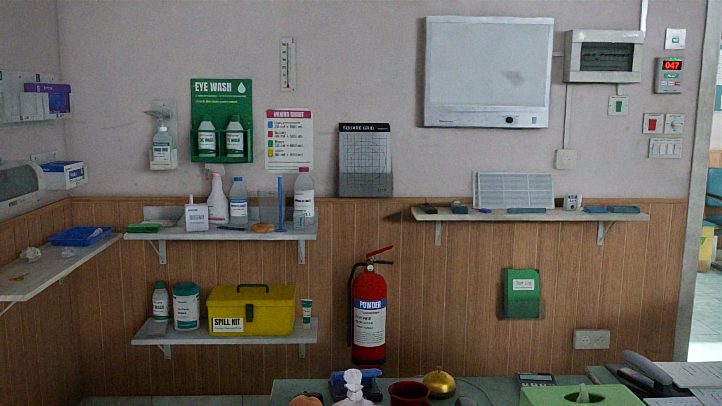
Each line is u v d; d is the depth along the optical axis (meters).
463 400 1.324
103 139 2.559
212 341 2.454
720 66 5.299
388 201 2.652
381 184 2.553
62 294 2.505
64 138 2.540
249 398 2.773
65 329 2.533
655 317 2.809
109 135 2.558
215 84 2.537
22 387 2.180
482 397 1.456
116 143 2.565
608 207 2.618
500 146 2.649
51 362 2.406
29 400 2.230
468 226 2.692
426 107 2.546
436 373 1.468
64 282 2.523
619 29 2.592
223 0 2.491
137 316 2.684
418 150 2.634
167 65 2.523
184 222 2.498
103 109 2.539
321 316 2.727
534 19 2.508
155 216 2.598
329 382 1.489
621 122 2.659
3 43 2.064
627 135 2.670
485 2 2.545
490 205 2.627
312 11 2.516
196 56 2.523
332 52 2.548
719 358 3.460
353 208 2.653
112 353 2.706
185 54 2.519
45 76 2.360
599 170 2.689
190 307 2.518
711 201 5.377
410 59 2.569
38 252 2.106
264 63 2.541
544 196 2.647
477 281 2.736
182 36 2.507
